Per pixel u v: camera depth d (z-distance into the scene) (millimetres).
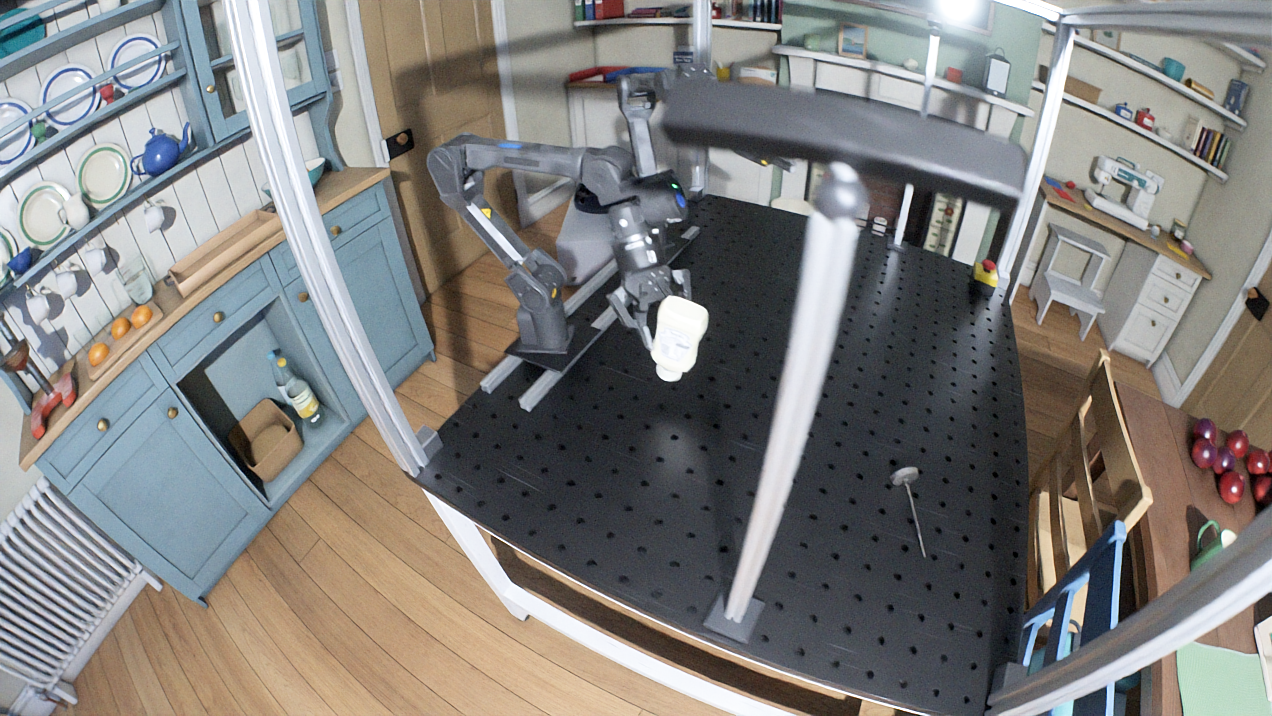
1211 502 551
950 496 697
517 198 2808
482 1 1922
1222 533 426
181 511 1000
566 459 779
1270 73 722
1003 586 568
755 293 1108
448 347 2127
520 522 693
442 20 1790
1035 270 2428
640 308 754
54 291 663
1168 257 1524
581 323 992
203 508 1085
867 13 1790
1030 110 1553
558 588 1327
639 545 668
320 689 1001
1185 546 504
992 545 623
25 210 498
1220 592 163
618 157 664
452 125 2152
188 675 897
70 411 599
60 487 583
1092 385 717
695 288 1129
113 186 767
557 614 1060
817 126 187
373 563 1343
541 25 2367
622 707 1070
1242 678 290
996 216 2112
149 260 986
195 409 1177
